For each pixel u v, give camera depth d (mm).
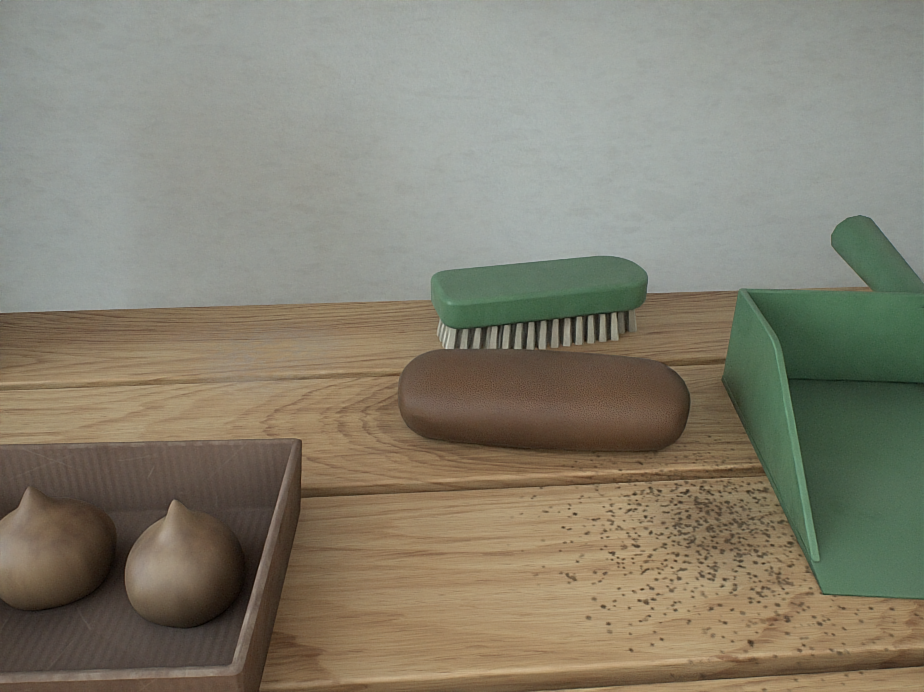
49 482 351
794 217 655
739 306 443
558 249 653
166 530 287
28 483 351
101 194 603
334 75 574
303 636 298
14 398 457
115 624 298
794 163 633
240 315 562
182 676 236
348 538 348
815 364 462
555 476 391
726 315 561
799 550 341
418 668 285
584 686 290
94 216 611
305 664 286
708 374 483
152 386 470
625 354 507
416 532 351
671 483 384
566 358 415
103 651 287
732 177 635
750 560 335
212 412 443
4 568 287
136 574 283
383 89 582
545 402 389
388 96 584
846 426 422
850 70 601
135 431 426
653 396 391
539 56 579
